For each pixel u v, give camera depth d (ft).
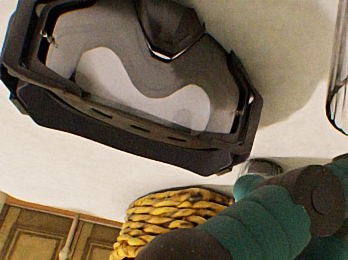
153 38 0.825
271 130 1.318
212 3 0.857
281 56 0.978
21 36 0.844
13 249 11.578
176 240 0.215
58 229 12.099
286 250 0.249
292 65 1.003
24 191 2.576
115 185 2.161
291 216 0.254
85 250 12.160
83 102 0.779
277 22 0.880
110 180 2.094
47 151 1.837
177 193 1.980
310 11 0.843
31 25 0.892
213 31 0.931
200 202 1.903
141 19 0.854
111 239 12.525
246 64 1.022
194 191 1.923
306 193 0.267
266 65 1.016
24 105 1.050
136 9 0.876
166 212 1.976
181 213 1.894
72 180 2.195
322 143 1.349
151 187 2.098
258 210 0.248
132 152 1.367
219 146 0.897
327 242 0.323
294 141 1.368
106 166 1.901
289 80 1.059
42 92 1.174
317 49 0.943
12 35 0.843
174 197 1.969
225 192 1.990
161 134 0.860
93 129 1.317
